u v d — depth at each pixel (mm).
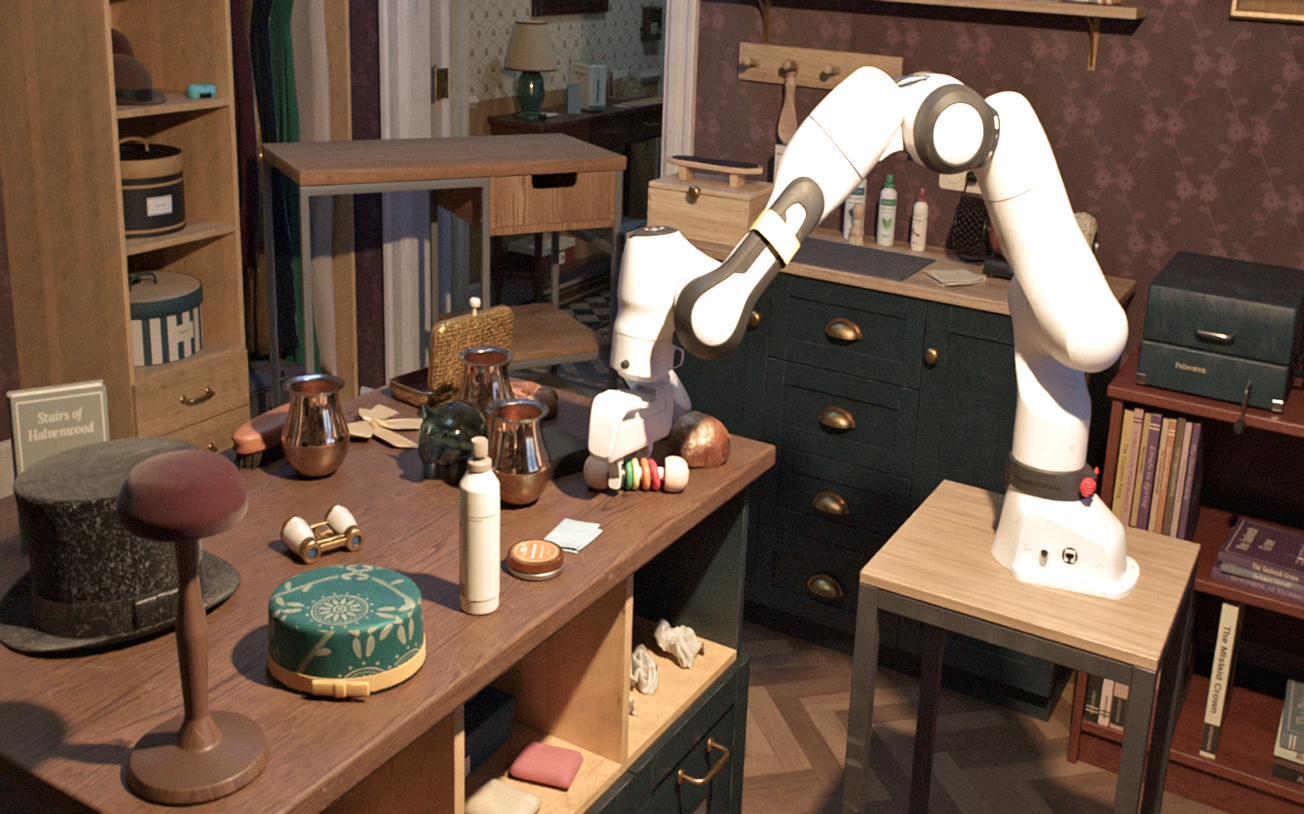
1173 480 2859
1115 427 2886
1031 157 1810
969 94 1737
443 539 1748
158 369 4006
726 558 2178
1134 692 1780
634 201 7453
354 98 4556
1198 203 3205
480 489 1521
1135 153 3258
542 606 1590
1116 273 3340
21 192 3990
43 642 1452
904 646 3364
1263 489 3252
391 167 3728
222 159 4137
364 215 4642
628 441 1867
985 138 1747
